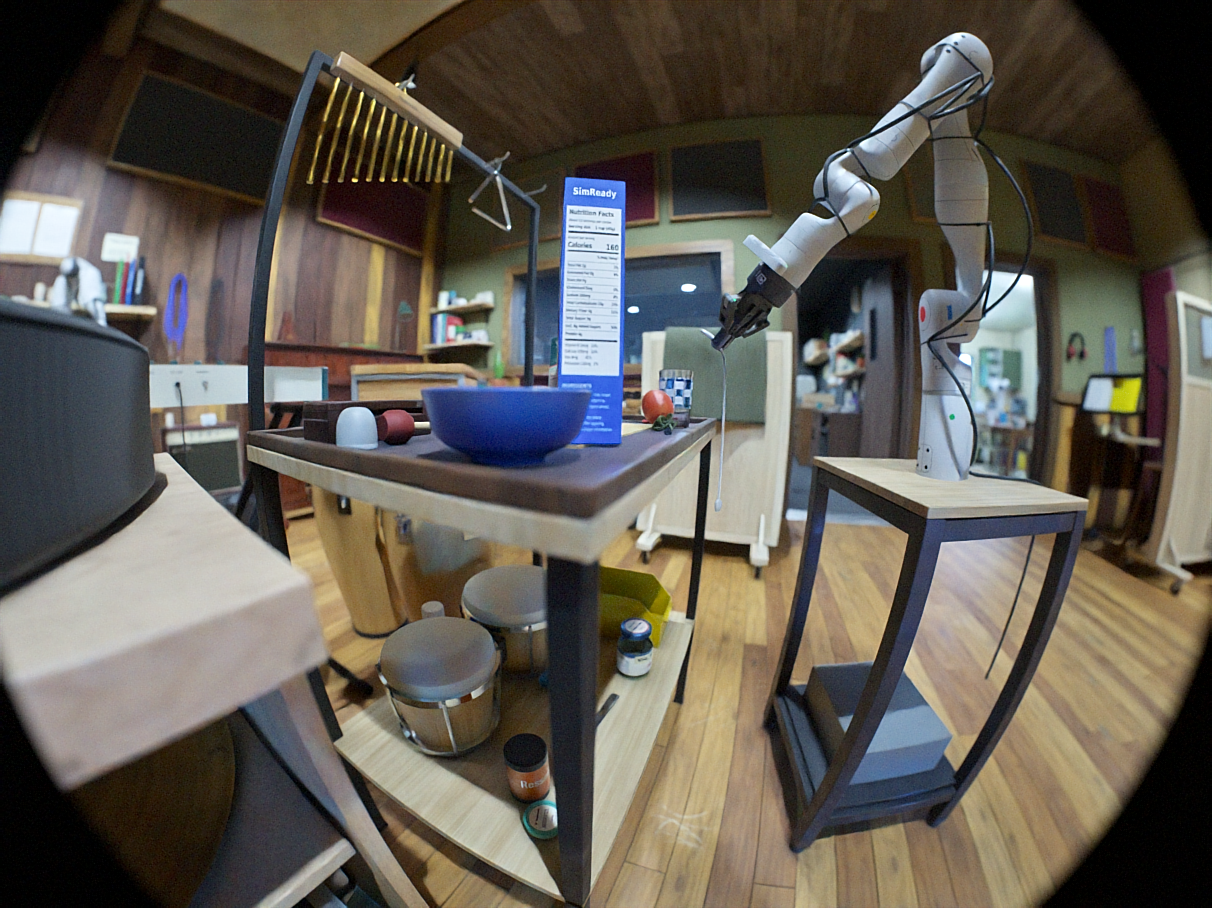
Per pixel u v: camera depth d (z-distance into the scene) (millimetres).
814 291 4774
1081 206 1201
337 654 968
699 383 1802
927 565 345
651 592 901
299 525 2025
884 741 446
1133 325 1129
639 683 649
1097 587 855
